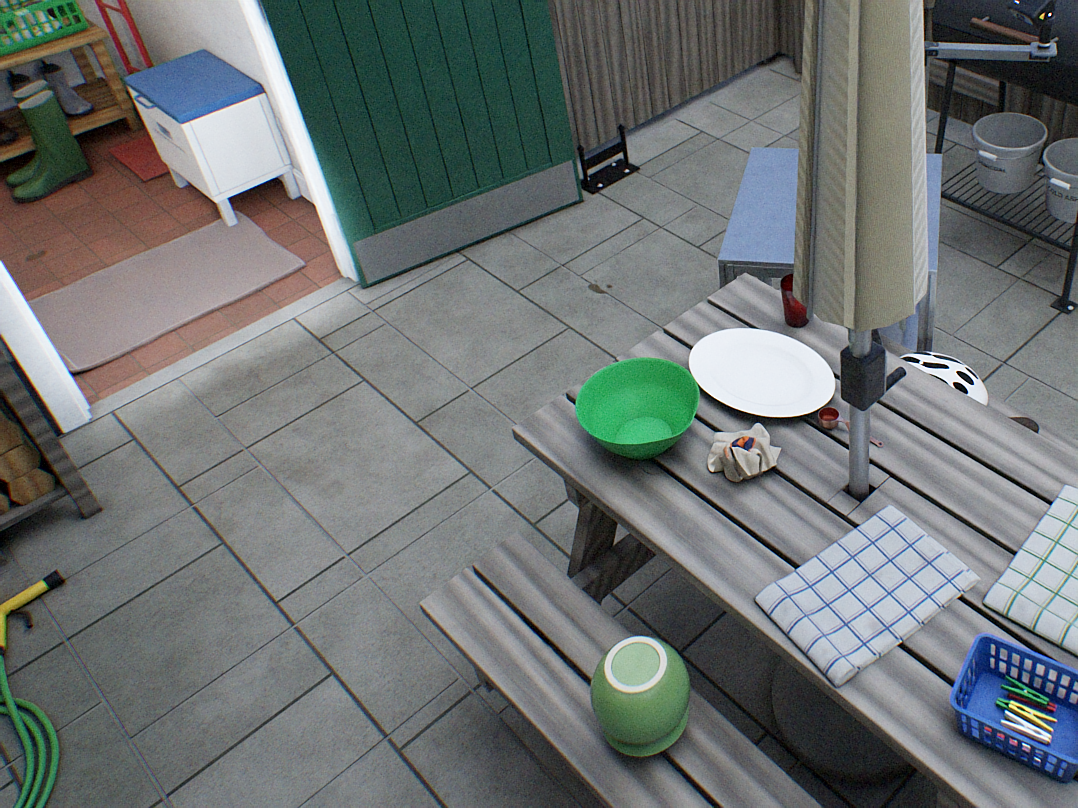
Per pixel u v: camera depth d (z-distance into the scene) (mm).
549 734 2081
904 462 2184
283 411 3460
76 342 3773
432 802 2448
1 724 2669
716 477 2177
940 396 2326
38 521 3160
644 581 2877
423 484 3186
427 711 2619
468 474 3207
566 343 3648
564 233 4157
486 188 4029
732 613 1954
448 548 2997
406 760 2527
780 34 5121
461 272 3992
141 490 3229
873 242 1664
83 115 4835
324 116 3544
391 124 3699
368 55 3539
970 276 3825
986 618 1914
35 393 3335
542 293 3869
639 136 4713
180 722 2639
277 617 2853
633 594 2847
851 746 2439
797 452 2219
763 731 2533
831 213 1636
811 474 2171
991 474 2149
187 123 4019
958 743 1723
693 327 2546
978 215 4114
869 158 1584
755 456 2145
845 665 1810
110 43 5144
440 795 2459
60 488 3089
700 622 2769
